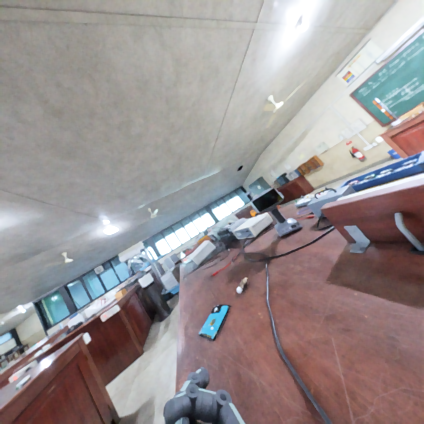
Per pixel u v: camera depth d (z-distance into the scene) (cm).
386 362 14.4
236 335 28.0
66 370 99.2
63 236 308.3
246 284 42.5
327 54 254.6
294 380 17.1
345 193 46.4
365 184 58.0
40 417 77.1
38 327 813.7
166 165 284.9
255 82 216.5
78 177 190.2
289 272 36.6
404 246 24.9
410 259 22.3
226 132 300.7
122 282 565.4
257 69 196.2
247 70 188.3
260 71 202.4
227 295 43.7
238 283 46.6
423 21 214.2
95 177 207.2
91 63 104.6
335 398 14.1
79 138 146.7
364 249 29.1
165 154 251.1
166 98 160.5
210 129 259.4
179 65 138.1
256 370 20.4
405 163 54.1
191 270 104.3
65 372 98.0
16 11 73.4
